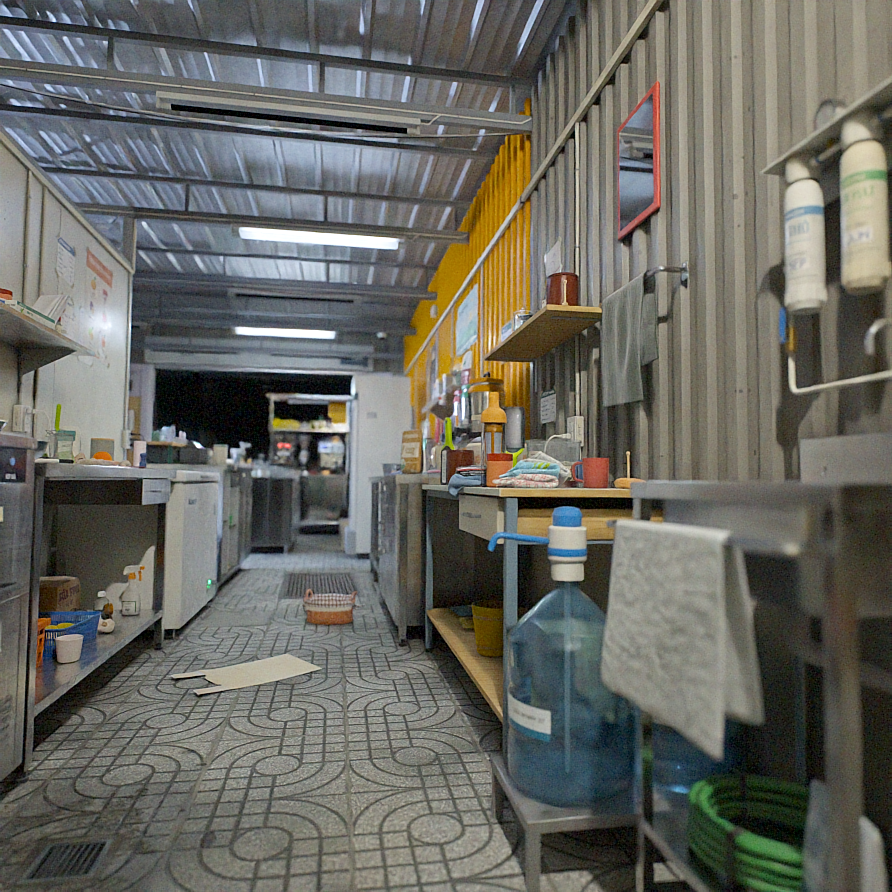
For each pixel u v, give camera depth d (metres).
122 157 4.213
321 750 1.921
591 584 2.414
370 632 3.420
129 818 1.527
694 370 1.785
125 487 2.599
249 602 4.225
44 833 1.459
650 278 1.865
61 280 3.279
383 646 3.133
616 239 2.250
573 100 2.738
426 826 1.503
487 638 2.234
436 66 3.215
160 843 1.423
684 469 1.795
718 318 1.677
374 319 8.538
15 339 2.671
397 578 3.145
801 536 0.821
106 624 2.567
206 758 1.859
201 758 1.858
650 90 1.993
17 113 3.585
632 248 2.175
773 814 1.168
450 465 2.604
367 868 1.338
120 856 1.373
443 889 1.272
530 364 3.220
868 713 1.162
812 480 1.279
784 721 1.376
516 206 3.445
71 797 1.625
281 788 1.682
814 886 0.848
